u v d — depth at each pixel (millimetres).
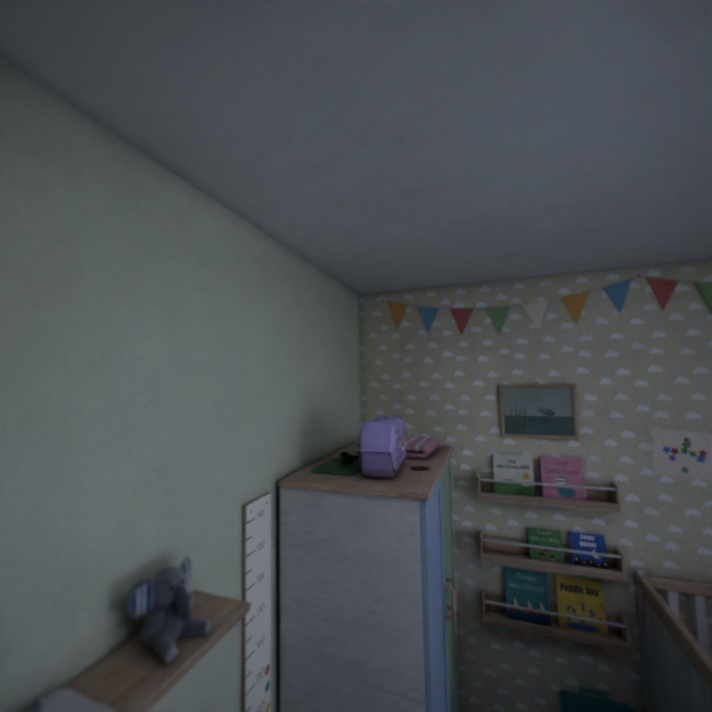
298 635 1218
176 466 889
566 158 885
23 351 604
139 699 606
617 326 1788
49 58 590
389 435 1244
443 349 2067
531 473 1845
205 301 1006
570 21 544
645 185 1018
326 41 569
